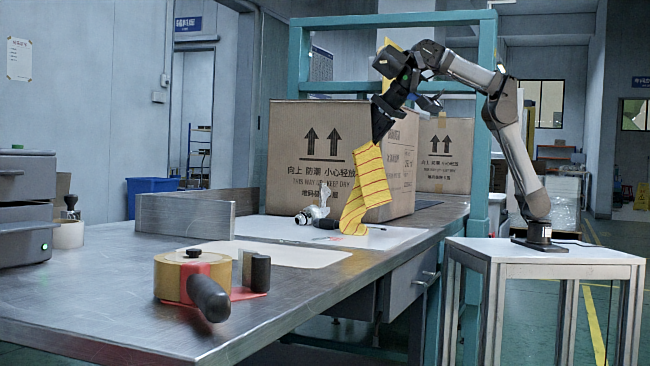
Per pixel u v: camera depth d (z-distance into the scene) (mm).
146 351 583
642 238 7405
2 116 3978
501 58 16651
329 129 1842
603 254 1469
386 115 1452
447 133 3645
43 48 4263
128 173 5214
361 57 10941
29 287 803
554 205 6875
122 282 864
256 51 7237
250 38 7140
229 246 1232
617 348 1461
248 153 7191
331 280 949
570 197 6799
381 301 1273
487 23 2261
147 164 5449
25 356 2330
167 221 1368
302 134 1877
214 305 635
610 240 7060
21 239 918
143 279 891
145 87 5356
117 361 597
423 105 1397
